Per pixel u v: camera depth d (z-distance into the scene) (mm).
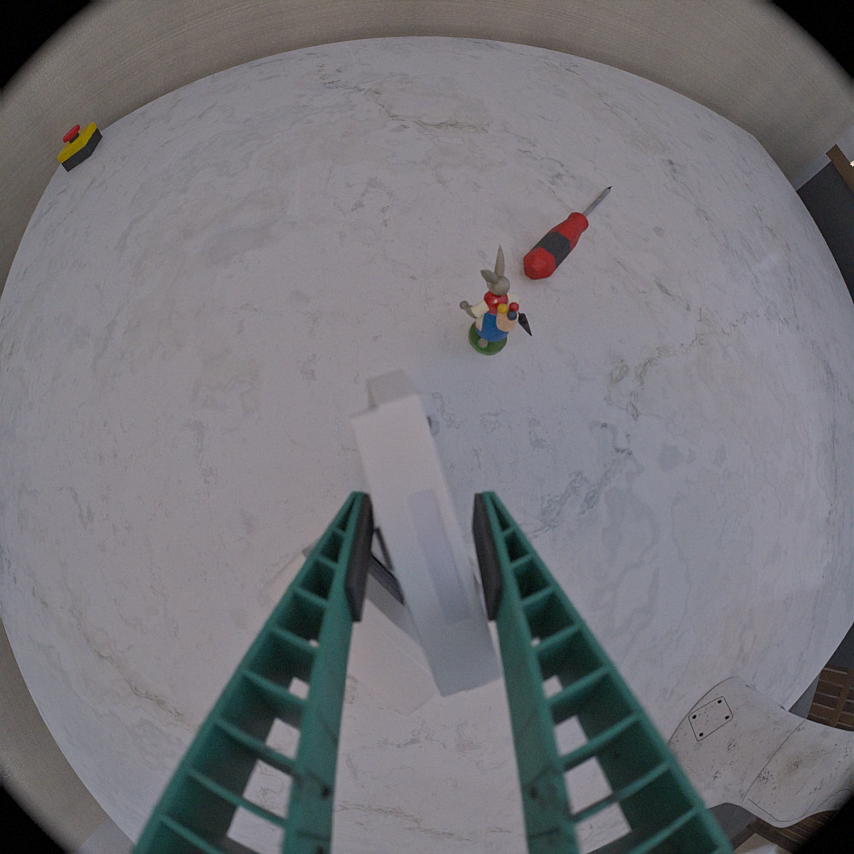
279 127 314
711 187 381
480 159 325
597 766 241
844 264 504
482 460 276
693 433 300
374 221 300
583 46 423
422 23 374
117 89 245
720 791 145
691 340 316
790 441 319
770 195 430
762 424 315
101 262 269
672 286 325
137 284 270
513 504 274
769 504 301
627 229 331
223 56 322
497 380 287
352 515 84
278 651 54
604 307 308
